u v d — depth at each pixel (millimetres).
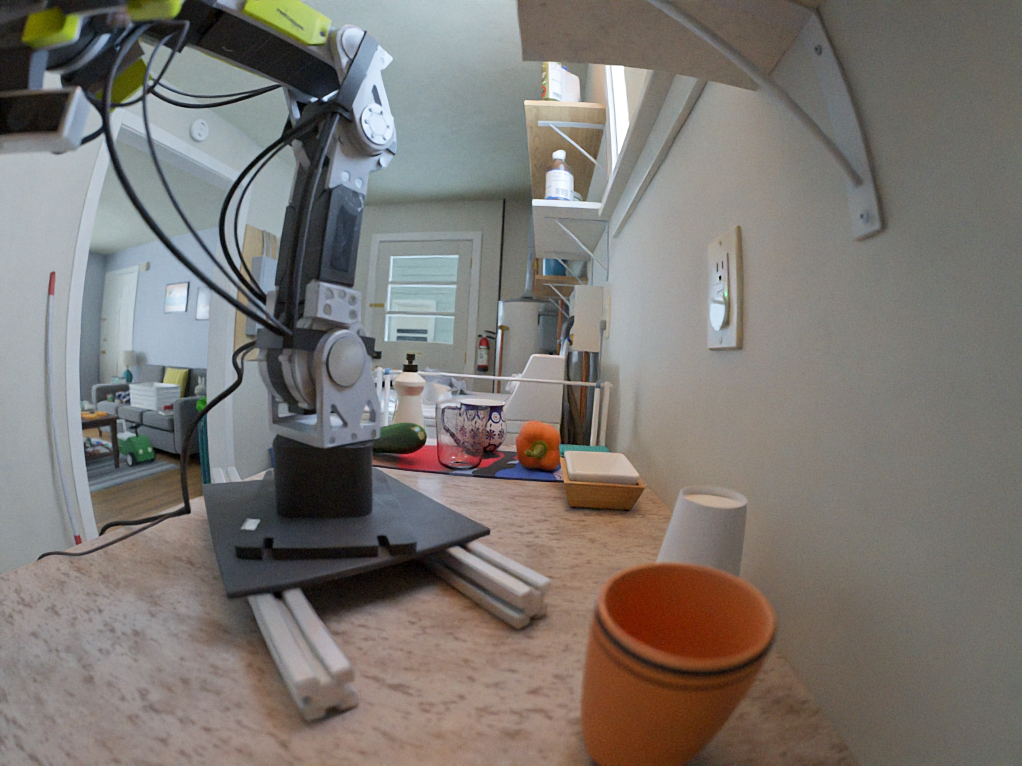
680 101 368
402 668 182
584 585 283
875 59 86
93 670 102
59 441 927
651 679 96
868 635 103
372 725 137
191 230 165
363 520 285
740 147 269
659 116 459
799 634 158
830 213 166
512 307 2637
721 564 206
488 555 275
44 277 857
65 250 935
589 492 444
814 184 176
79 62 85
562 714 151
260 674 154
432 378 1396
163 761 76
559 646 209
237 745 103
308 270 267
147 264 3761
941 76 50
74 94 74
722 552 207
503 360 2698
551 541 366
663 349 538
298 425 305
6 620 88
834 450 168
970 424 72
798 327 213
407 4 1029
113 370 4006
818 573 159
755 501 252
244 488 336
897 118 89
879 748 58
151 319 3807
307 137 261
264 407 2479
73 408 1050
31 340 834
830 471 169
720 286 330
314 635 164
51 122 71
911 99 75
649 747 95
